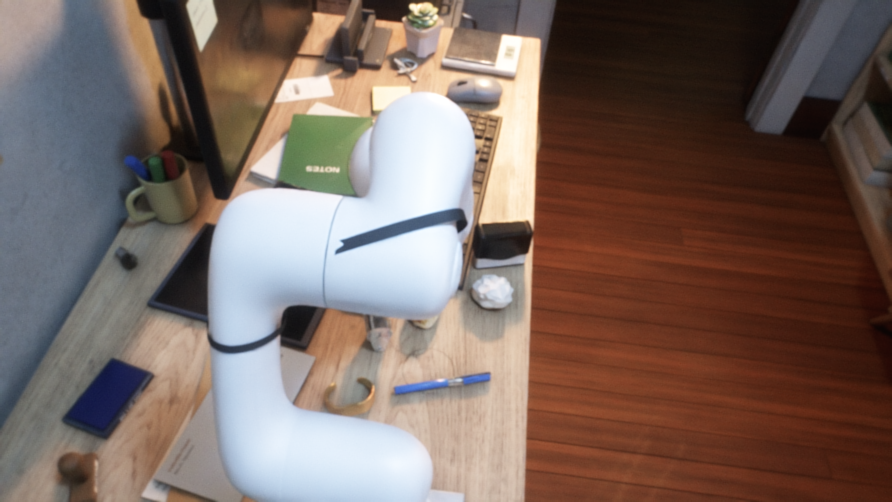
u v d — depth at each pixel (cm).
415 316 45.0
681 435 170.8
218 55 82.8
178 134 119.6
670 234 217.7
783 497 161.7
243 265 43.5
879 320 194.2
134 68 107.6
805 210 229.3
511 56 141.6
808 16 222.5
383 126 46.0
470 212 59.7
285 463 52.1
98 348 91.4
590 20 303.8
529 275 104.7
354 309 45.2
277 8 103.1
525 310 100.2
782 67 237.2
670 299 199.8
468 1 231.9
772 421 175.1
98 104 98.8
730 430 172.6
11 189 82.4
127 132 108.0
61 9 87.6
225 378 47.8
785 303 201.6
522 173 120.3
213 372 48.4
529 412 172.4
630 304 197.6
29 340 89.8
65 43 89.3
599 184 231.4
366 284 43.1
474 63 139.1
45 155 88.1
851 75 236.4
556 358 183.6
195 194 111.7
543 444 166.8
